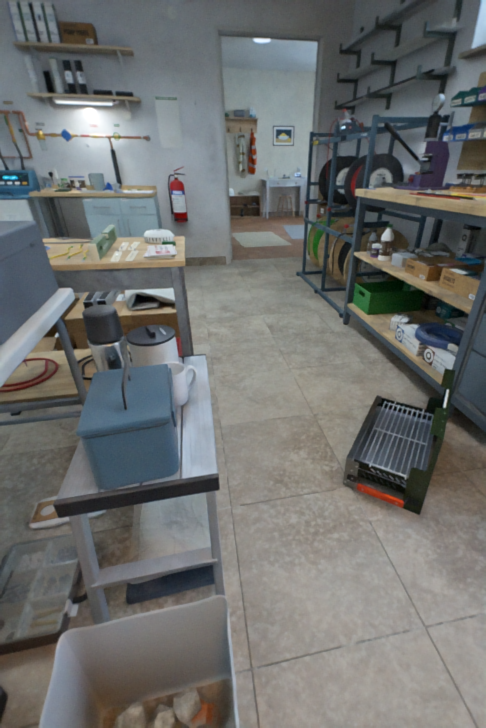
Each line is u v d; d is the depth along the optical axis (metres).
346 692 0.819
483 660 0.872
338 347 2.317
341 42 3.501
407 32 2.674
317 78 3.691
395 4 2.782
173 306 1.775
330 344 2.357
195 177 3.798
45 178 3.564
